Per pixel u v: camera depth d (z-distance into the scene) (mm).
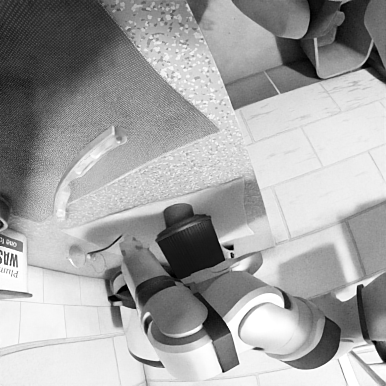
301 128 926
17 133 161
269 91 1068
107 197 285
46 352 455
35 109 147
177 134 207
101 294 748
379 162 725
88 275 707
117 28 112
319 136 876
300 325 157
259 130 1000
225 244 604
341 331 178
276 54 1055
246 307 141
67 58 120
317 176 819
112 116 175
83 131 181
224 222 443
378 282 181
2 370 365
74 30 105
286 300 178
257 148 970
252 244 672
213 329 128
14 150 176
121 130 183
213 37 941
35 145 179
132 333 544
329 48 960
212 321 134
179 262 299
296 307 162
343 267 657
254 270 230
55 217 285
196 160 251
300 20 287
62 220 298
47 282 557
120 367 660
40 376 418
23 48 105
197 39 130
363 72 894
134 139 203
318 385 533
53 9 92
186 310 144
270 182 889
